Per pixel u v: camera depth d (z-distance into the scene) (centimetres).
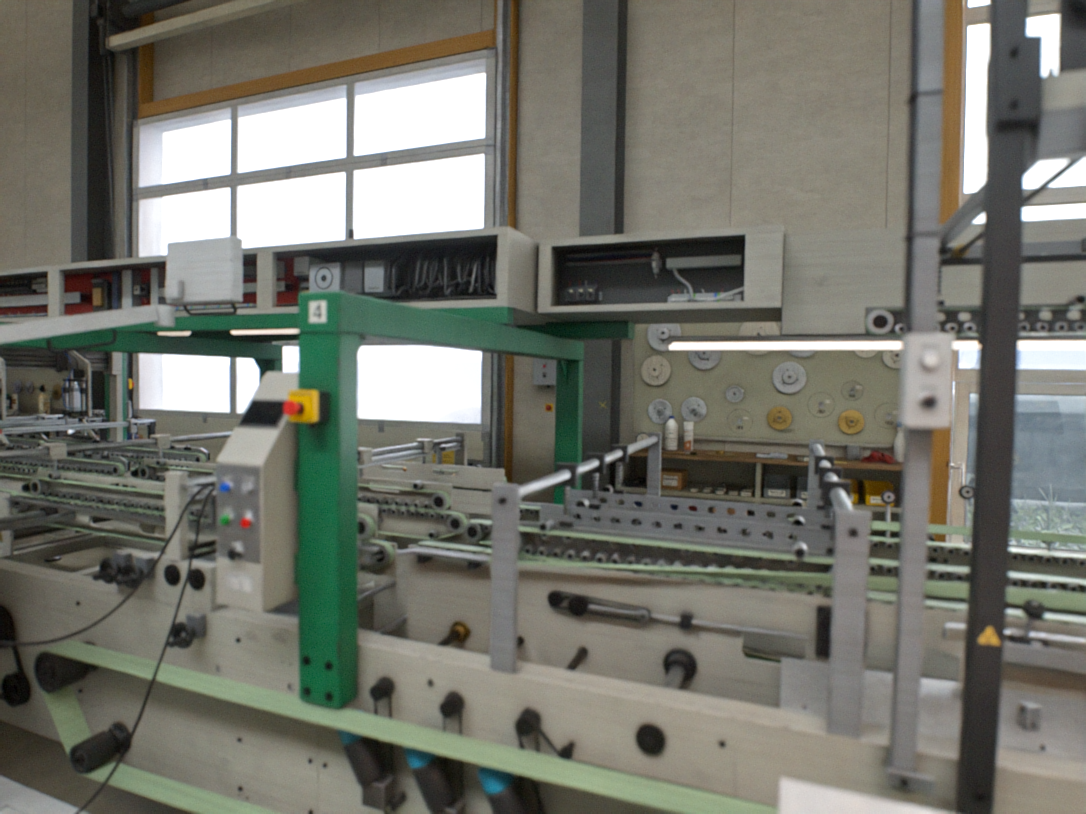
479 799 152.9
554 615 186.8
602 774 133.9
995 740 109.6
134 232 641.4
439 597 200.7
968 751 111.1
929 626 151.8
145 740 195.1
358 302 160.3
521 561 183.5
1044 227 219.6
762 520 230.7
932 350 107.2
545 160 499.7
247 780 180.1
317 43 575.8
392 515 265.6
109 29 619.4
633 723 138.4
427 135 516.6
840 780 123.6
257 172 580.6
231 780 182.4
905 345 109.6
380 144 533.1
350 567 160.3
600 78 451.1
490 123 494.8
